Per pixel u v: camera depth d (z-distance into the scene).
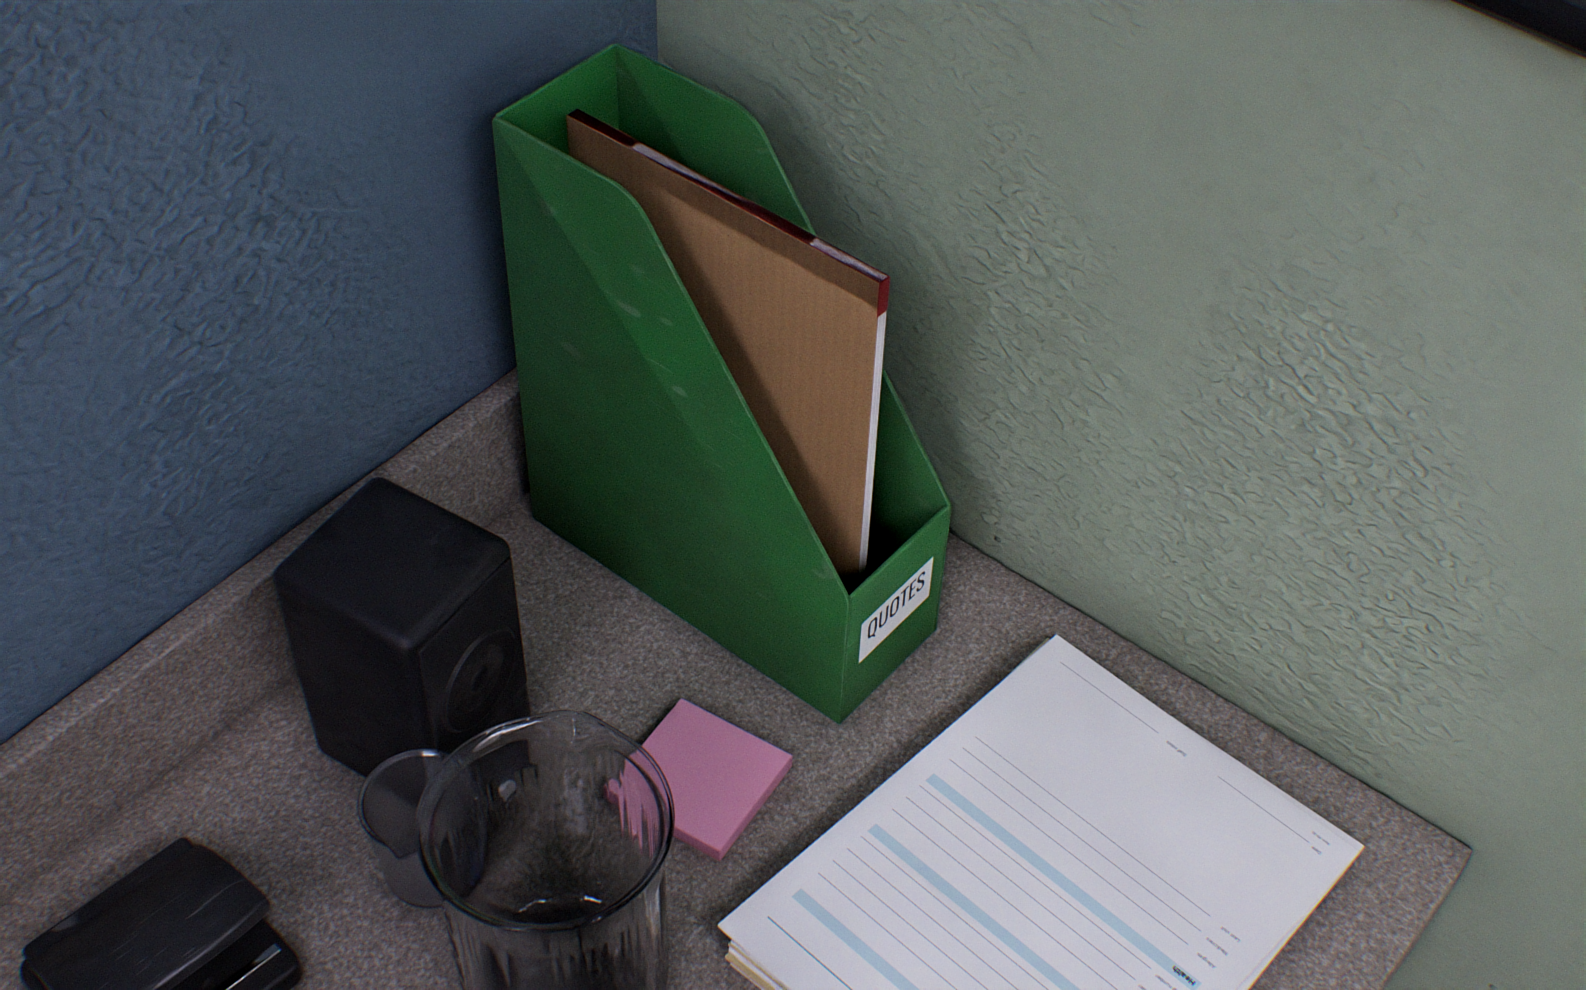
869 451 1.004
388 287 1.049
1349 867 1.050
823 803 1.071
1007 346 1.085
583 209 0.982
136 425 0.944
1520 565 0.928
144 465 0.963
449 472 1.147
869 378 0.965
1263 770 1.094
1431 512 0.947
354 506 1.000
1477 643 0.976
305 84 0.923
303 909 1.013
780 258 0.957
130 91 0.839
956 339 1.111
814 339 0.976
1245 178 0.906
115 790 1.037
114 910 0.954
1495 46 0.779
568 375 1.085
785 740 1.100
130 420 0.939
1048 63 0.946
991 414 1.129
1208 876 1.017
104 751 1.014
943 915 0.997
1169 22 0.883
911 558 1.070
